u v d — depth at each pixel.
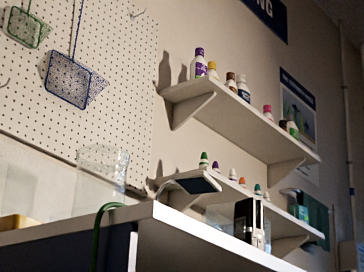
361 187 3.627
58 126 1.826
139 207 1.143
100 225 1.182
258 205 1.489
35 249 1.259
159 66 2.315
